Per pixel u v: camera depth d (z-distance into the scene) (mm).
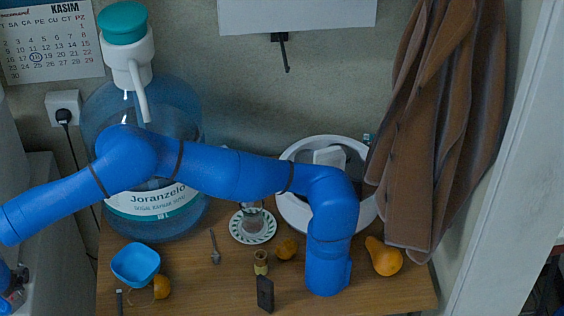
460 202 1375
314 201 1334
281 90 1703
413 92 1154
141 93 1231
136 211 1520
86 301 1938
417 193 1260
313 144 1722
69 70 1572
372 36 1615
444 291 1563
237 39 1577
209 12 1514
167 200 1512
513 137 1099
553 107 1035
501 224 1241
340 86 1716
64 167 1804
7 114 1468
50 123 1687
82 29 1496
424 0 1023
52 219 1100
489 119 1132
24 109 1643
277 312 1511
